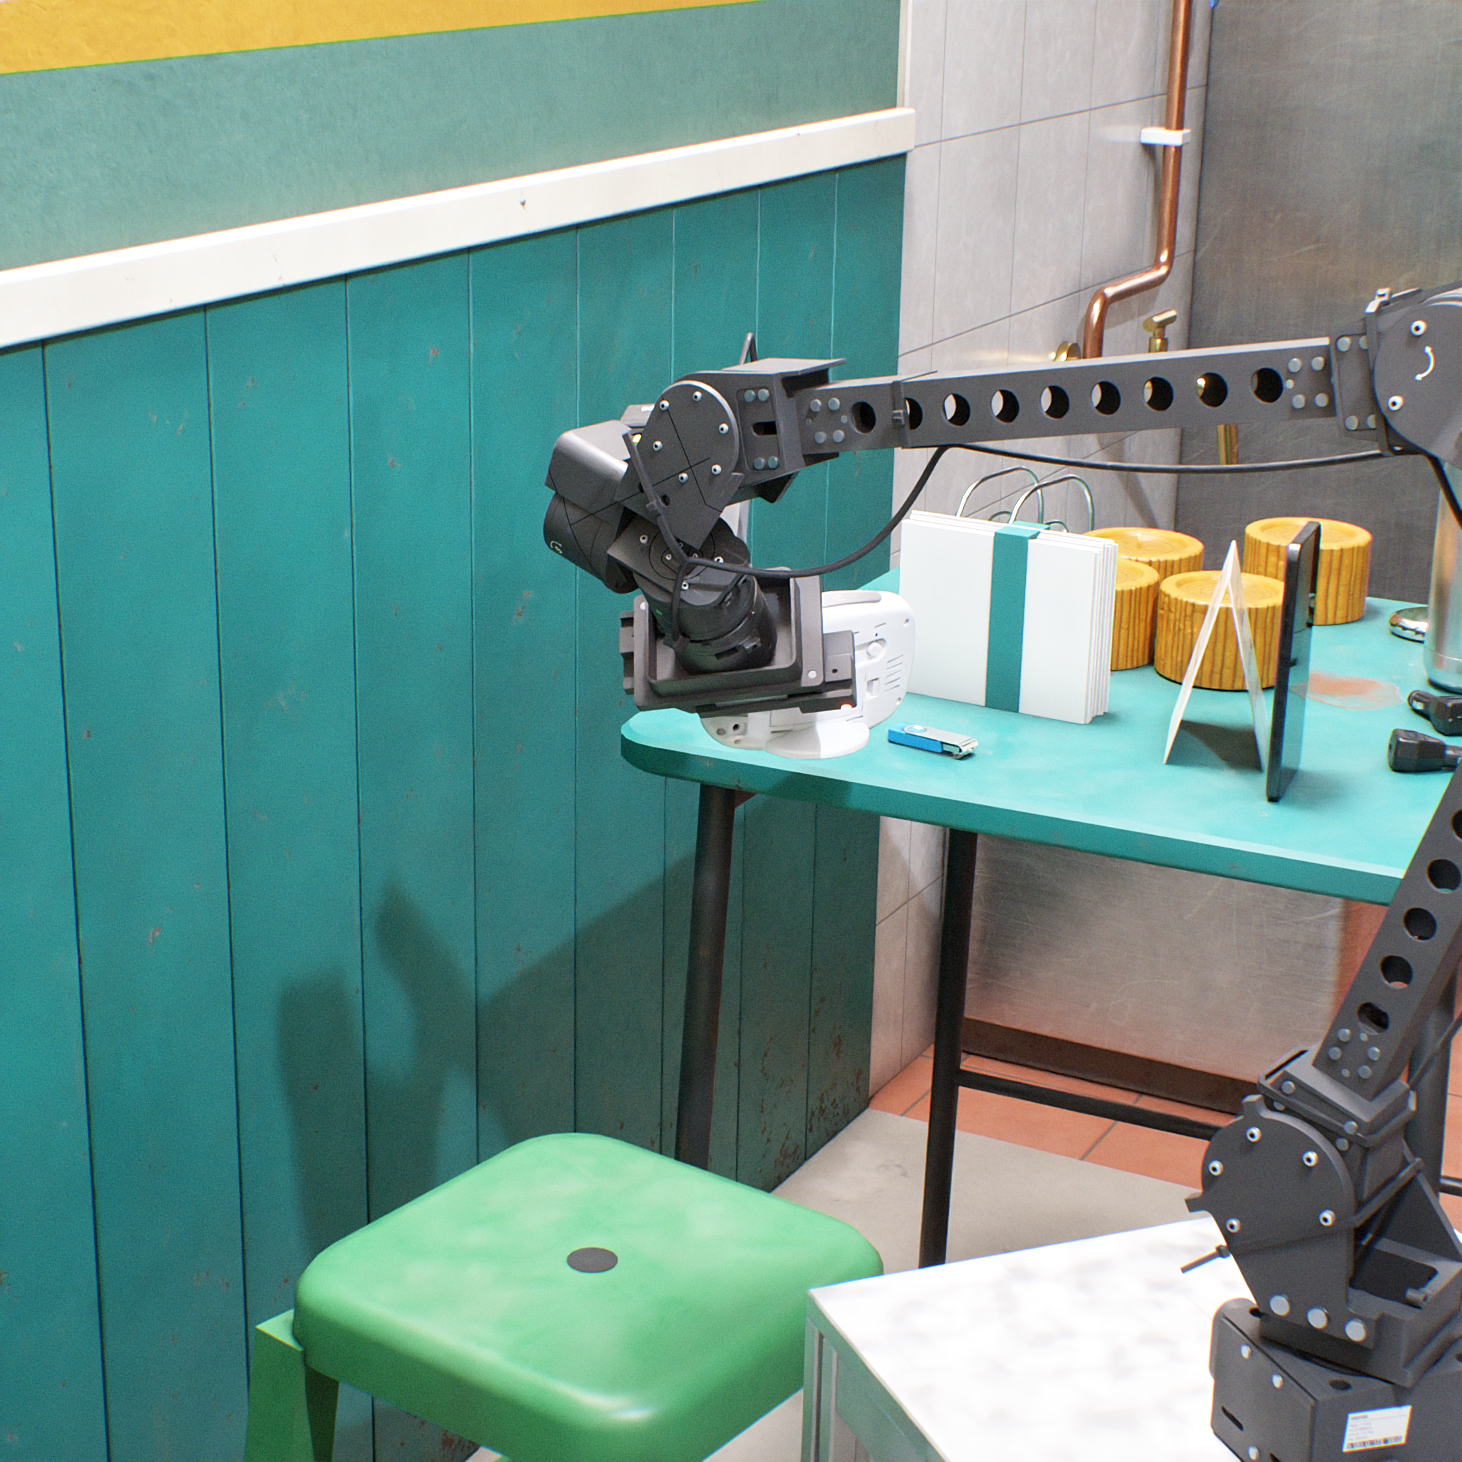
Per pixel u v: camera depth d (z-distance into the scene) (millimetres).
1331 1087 1287
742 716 1597
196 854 1825
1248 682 1755
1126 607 1964
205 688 1804
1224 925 2850
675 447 1398
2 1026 1683
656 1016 2457
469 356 2018
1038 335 3012
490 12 1983
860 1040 2880
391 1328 1621
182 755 1794
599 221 2143
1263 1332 1329
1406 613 2099
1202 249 3415
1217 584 1837
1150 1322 1474
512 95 2026
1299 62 3296
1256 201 3367
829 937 2765
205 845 1832
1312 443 3415
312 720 1916
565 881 2270
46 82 1596
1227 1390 1354
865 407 1384
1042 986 2971
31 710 1658
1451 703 1841
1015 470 2180
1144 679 1959
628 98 2172
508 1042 2232
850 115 2522
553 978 2280
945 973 2383
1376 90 3262
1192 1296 1501
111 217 1664
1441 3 3200
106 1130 1790
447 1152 2176
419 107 1925
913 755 1790
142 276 1669
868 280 2589
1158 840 1668
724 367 2365
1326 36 3273
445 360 1987
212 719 1816
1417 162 3262
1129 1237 1562
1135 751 1805
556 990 2288
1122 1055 2970
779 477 1451
